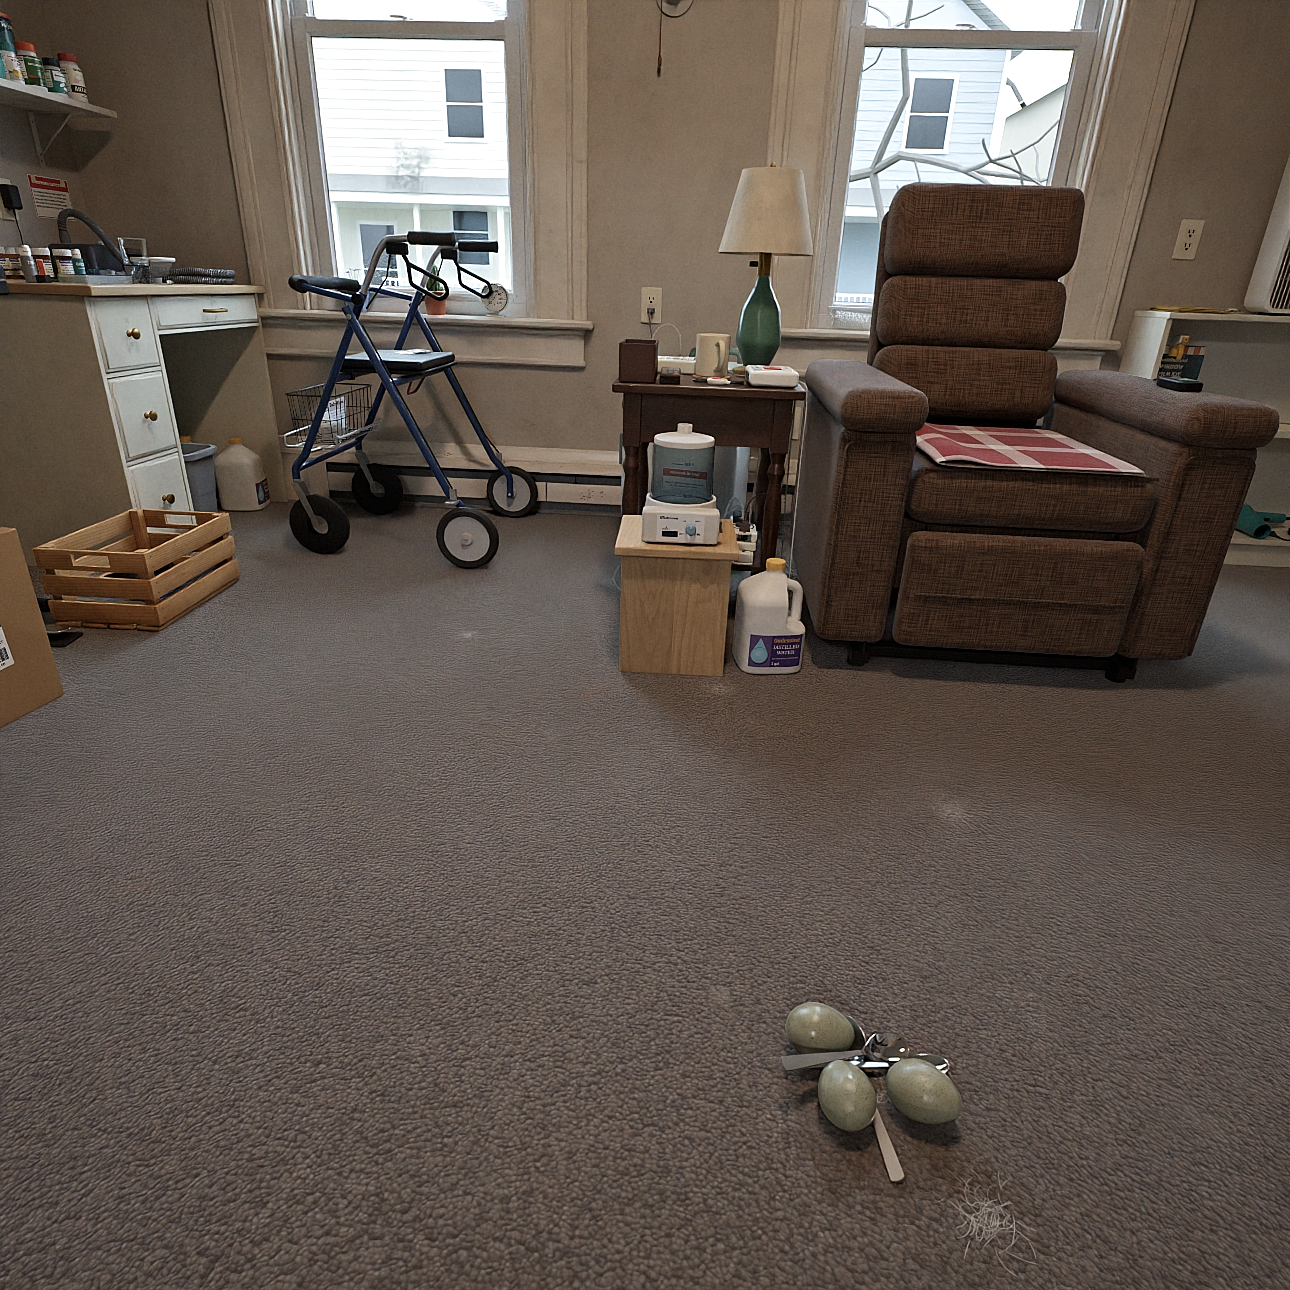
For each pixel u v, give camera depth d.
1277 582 2.570
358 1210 0.761
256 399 2.924
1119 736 1.632
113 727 1.539
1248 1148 0.844
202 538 2.087
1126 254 2.552
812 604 1.888
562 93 2.506
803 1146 0.831
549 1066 0.906
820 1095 0.849
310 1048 0.917
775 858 1.249
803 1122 0.855
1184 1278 0.730
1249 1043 0.964
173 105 2.617
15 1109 0.840
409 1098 0.866
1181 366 2.612
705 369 1.954
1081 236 2.551
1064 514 1.666
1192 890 1.212
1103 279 2.596
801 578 2.111
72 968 1.011
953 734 1.618
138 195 2.735
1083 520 1.672
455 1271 0.717
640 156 2.573
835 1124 0.834
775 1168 0.809
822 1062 0.874
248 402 2.931
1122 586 1.693
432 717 1.613
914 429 1.609
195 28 2.526
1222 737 1.642
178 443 2.420
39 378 2.114
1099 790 1.450
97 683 1.699
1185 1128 0.863
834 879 1.209
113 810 1.306
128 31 2.543
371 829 1.282
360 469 2.882
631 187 2.610
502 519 2.952
